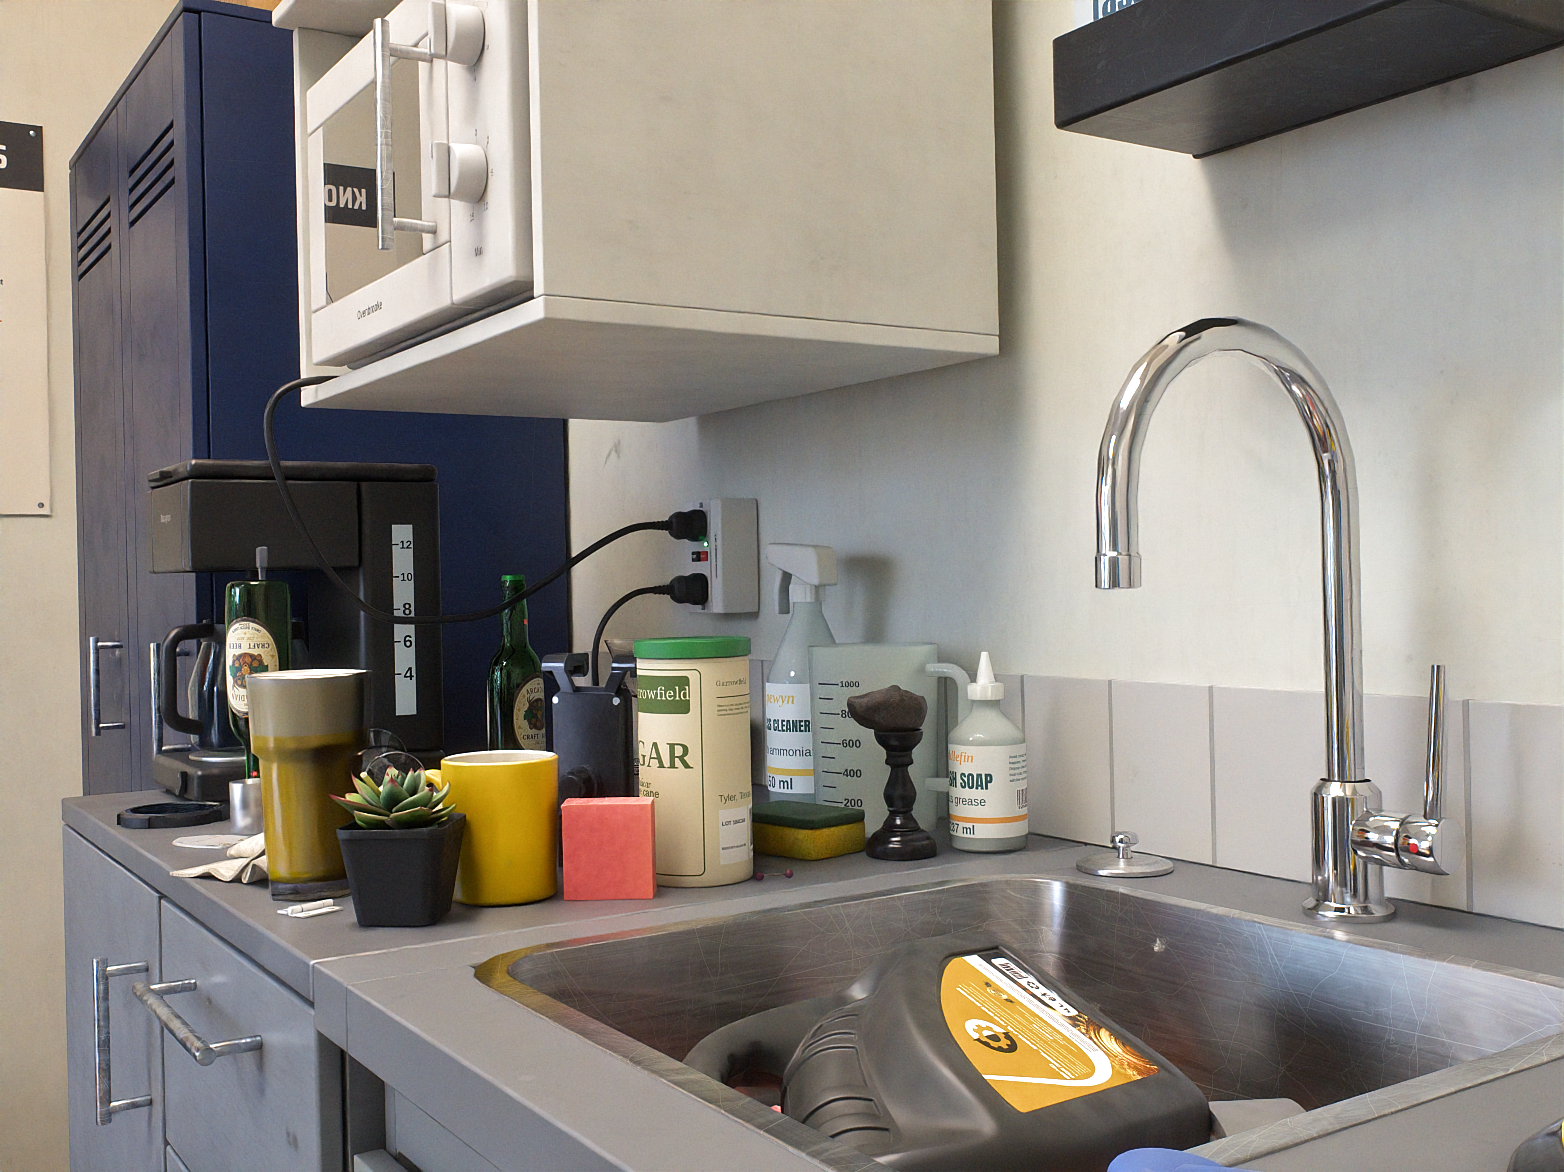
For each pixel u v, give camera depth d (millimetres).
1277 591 1077
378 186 1143
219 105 1777
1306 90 968
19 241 2384
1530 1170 516
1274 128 1050
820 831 1175
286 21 1479
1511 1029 792
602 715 1189
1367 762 1010
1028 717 1280
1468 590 956
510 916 999
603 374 1316
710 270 1106
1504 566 936
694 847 1077
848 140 1174
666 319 1086
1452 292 961
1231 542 1110
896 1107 730
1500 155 933
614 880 1045
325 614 1716
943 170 1224
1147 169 1170
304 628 1823
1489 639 945
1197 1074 961
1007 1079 738
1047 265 1263
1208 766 1121
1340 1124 587
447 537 1920
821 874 1119
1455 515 963
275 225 1810
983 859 1167
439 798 1000
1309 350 1051
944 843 1239
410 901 971
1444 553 969
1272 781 1074
